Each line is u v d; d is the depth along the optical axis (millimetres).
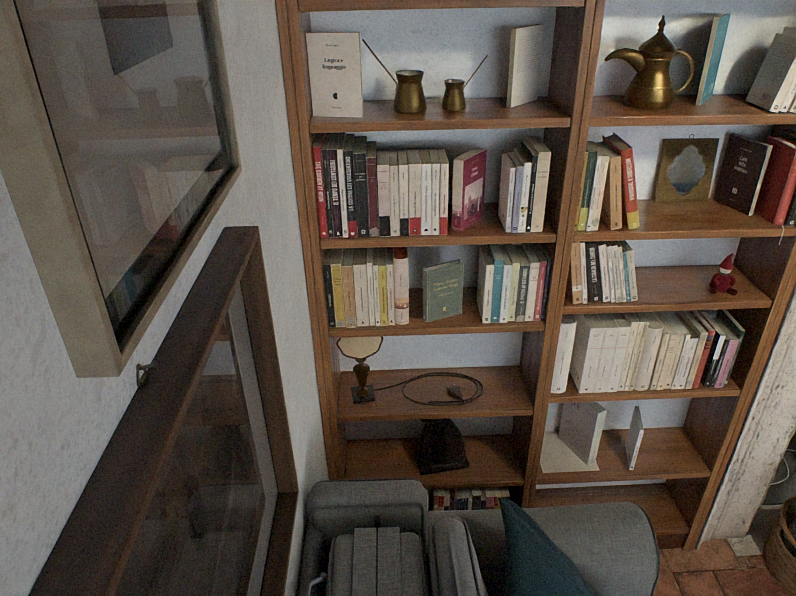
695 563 1950
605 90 1403
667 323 1589
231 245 676
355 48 1185
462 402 1667
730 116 1237
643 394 1626
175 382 464
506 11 1308
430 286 1464
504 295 1465
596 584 1361
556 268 1408
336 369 1681
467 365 1814
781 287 1456
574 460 1853
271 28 1064
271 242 1014
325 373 1548
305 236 1345
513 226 1370
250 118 879
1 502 292
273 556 849
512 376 1769
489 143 1461
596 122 1236
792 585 1823
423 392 1714
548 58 1362
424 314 1508
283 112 1170
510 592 1063
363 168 1287
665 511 2005
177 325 535
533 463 1748
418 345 1769
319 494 1237
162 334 515
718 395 1637
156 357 493
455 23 1318
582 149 1261
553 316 1479
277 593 800
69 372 362
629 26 1330
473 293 1633
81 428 373
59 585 315
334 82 1228
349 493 1239
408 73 1292
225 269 626
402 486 1253
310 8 1108
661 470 1810
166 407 439
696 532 1942
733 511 1953
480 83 1387
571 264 1428
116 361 366
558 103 1320
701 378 1659
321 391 1579
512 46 1248
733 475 1856
